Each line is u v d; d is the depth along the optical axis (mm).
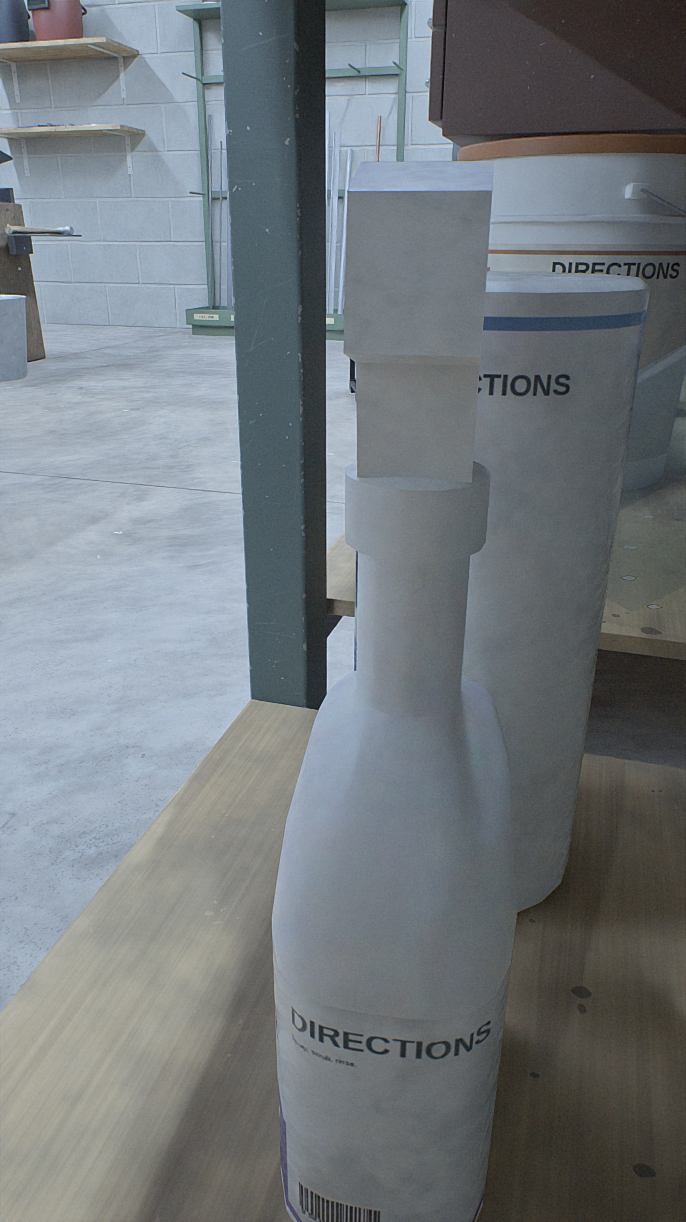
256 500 490
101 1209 257
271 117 408
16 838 659
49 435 2006
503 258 917
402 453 187
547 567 301
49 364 3135
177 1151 274
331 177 3920
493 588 302
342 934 195
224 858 403
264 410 467
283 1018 216
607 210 851
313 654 536
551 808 352
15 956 551
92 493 1552
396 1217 228
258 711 529
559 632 315
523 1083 296
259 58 399
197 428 2088
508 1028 317
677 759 764
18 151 4310
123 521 1399
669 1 879
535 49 929
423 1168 219
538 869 364
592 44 912
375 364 177
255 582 511
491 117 966
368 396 181
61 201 4345
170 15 3854
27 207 4412
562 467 286
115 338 3963
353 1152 220
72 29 3811
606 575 332
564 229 868
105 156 4189
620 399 292
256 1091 293
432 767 204
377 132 3770
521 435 279
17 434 2015
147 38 3921
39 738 791
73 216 4357
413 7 3569
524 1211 257
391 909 192
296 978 203
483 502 194
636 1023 319
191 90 3952
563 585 307
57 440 1957
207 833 420
